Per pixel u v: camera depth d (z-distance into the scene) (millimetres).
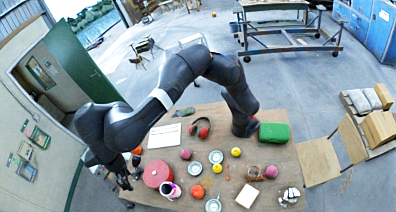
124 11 7356
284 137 845
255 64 2594
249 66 2602
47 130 1645
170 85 374
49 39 1484
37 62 2041
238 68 494
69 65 1903
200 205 803
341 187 982
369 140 970
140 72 3626
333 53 2080
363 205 688
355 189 868
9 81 998
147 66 3720
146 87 3093
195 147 1076
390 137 731
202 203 808
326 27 2868
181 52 439
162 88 367
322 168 896
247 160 904
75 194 1834
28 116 1334
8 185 750
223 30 3911
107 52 6129
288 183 726
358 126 1186
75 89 2652
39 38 1420
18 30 991
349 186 933
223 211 745
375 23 1303
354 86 1611
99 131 359
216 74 501
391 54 1191
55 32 1398
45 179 1426
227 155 968
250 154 923
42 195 1275
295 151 829
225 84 503
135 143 338
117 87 3522
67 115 3595
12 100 1064
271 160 852
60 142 1852
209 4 6527
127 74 3804
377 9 1044
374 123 894
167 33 5016
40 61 2032
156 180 895
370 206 614
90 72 1987
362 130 1114
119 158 434
